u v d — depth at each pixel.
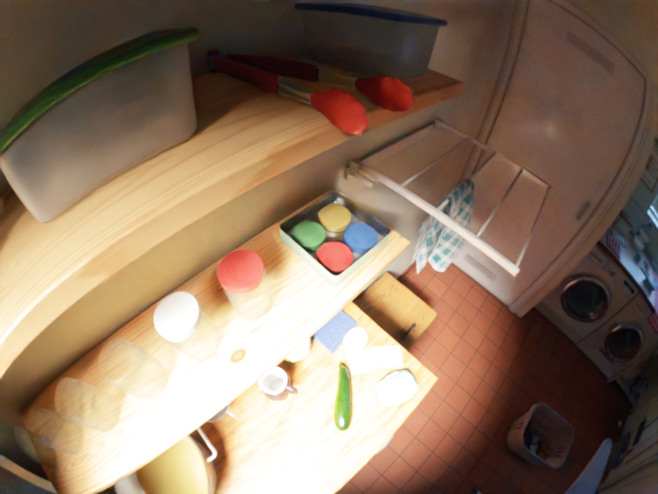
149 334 0.424
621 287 1.131
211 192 0.152
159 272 0.437
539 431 1.255
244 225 0.534
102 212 0.133
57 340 0.318
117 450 0.288
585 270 1.370
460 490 1.117
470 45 0.725
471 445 1.293
